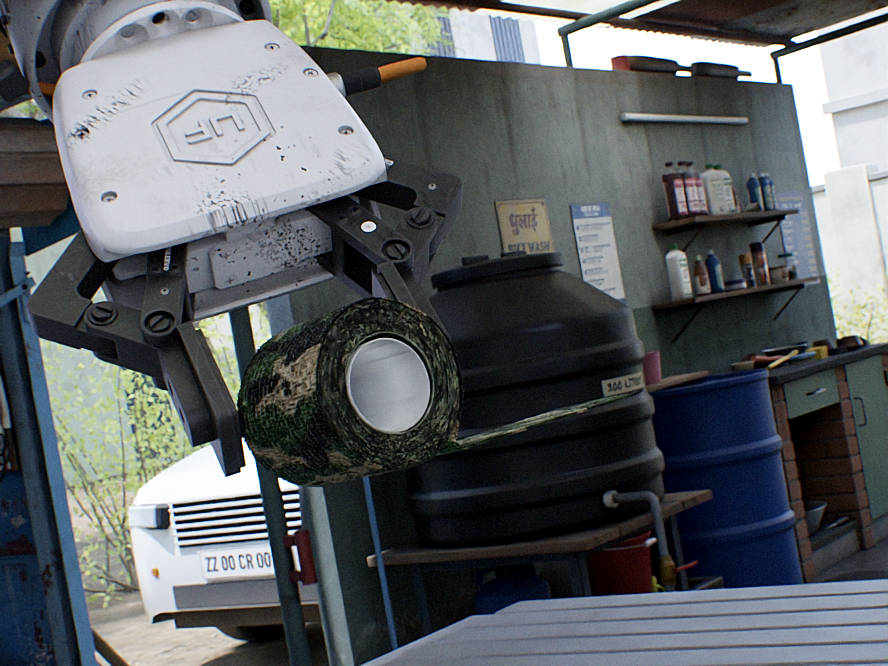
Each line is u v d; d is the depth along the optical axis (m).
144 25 0.555
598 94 6.406
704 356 6.833
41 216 3.789
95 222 0.502
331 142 0.524
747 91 7.588
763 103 7.720
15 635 4.089
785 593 1.446
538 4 6.090
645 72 6.765
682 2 6.691
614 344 4.539
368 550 4.842
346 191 0.515
